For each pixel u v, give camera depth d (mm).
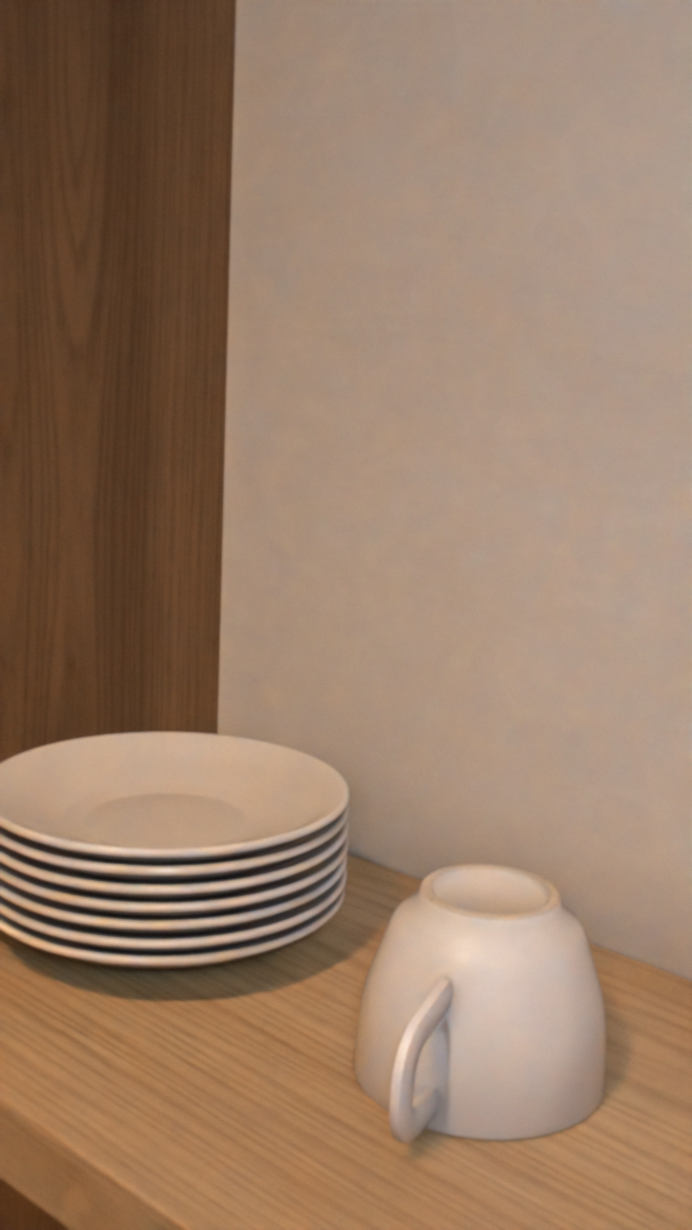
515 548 546
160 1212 366
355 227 582
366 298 583
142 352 694
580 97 503
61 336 737
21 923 476
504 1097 401
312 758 565
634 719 519
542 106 514
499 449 546
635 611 513
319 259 598
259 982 496
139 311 692
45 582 773
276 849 503
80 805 537
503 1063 400
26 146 738
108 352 712
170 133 661
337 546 611
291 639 637
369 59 566
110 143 691
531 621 545
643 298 496
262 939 501
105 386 717
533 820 556
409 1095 382
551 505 533
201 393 668
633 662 516
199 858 465
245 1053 446
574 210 510
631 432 505
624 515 512
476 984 403
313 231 598
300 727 640
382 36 561
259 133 613
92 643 751
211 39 635
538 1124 405
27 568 783
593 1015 418
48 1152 399
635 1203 377
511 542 547
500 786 566
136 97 674
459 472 561
